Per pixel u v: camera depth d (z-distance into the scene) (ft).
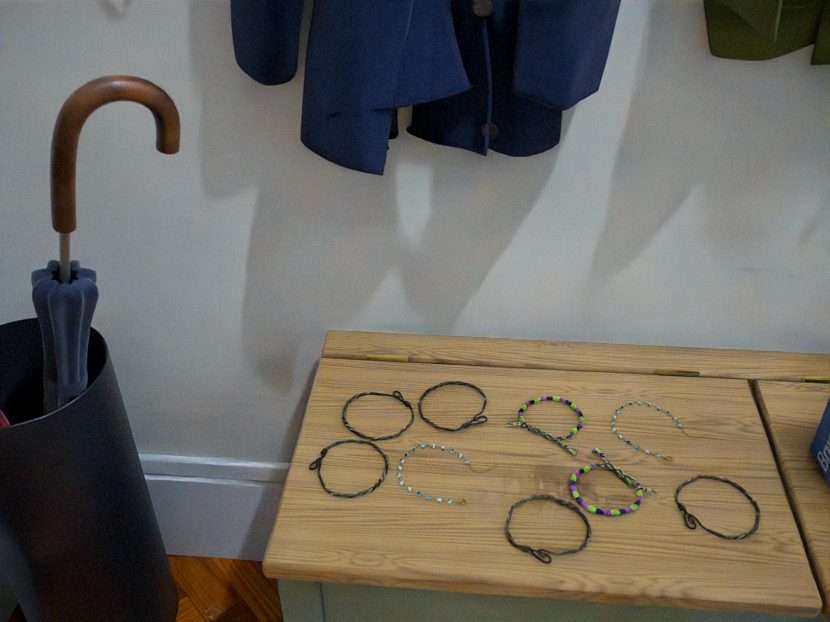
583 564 2.558
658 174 3.032
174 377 3.831
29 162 3.250
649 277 3.285
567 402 3.106
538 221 3.189
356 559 2.584
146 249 3.435
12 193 3.339
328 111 2.649
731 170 2.996
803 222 3.087
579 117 2.936
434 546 2.619
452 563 2.568
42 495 3.235
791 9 2.614
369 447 2.958
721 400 3.122
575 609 2.693
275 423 3.939
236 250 3.396
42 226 3.417
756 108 2.858
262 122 3.060
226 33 2.882
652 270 3.266
